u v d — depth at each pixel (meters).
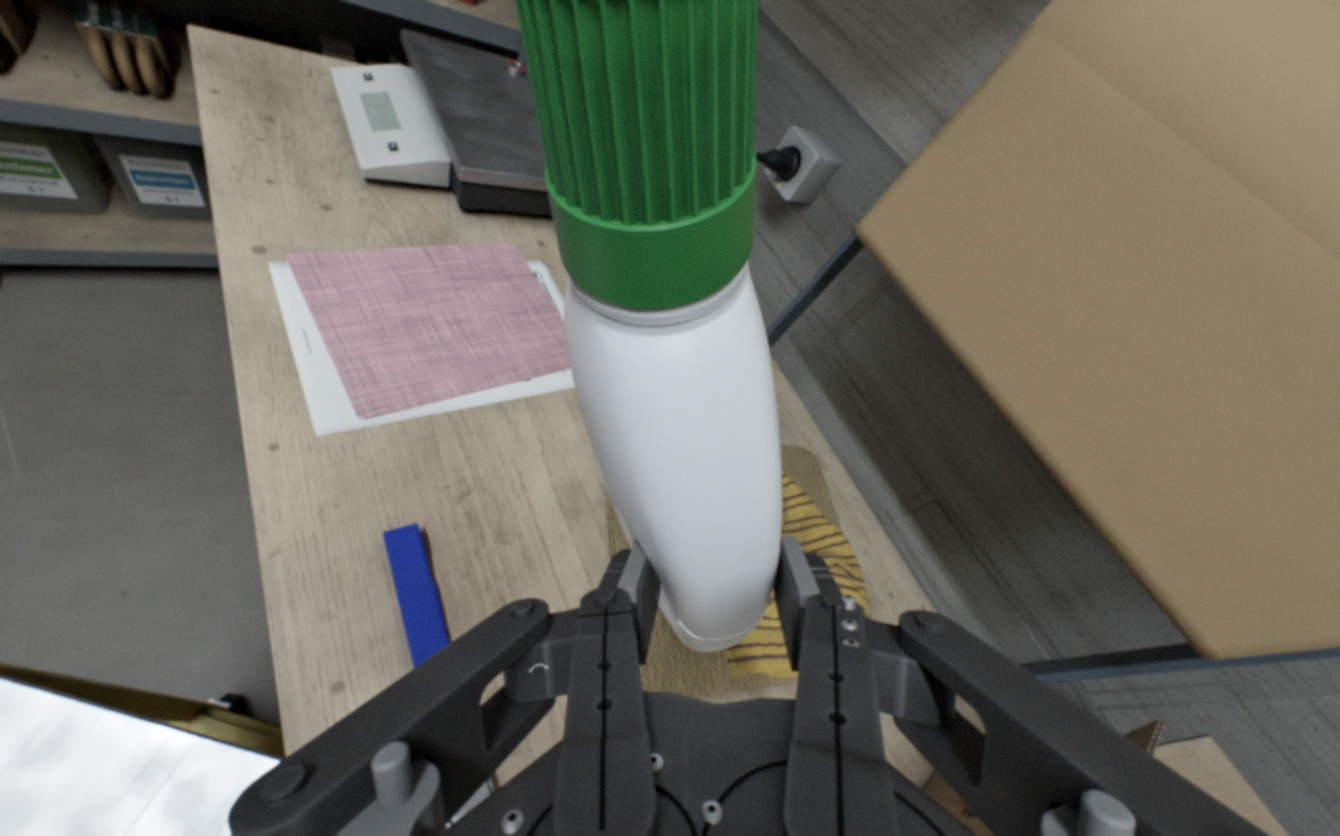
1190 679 0.423
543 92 0.061
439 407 0.458
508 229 0.638
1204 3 0.256
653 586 0.139
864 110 0.566
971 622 0.571
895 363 0.590
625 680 0.077
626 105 0.056
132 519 0.994
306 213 0.512
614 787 0.056
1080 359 0.314
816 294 0.562
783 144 0.605
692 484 0.100
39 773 0.304
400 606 0.353
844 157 0.596
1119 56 0.277
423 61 0.631
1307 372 0.243
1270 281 0.247
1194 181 0.262
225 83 0.560
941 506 0.577
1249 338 0.256
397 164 0.561
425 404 0.452
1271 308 0.248
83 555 0.935
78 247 1.119
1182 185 0.265
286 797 0.063
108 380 1.105
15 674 0.393
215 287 1.328
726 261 0.079
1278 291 0.245
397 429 0.429
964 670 0.084
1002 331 0.347
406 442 0.426
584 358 0.100
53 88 0.918
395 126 0.587
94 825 0.302
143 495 1.022
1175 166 0.266
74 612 0.890
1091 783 0.063
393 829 0.066
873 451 0.636
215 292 1.321
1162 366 0.284
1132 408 0.298
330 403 0.416
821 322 0.668
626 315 0.085
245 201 0.487
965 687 0.082
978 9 0.460
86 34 0.937
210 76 0.556
